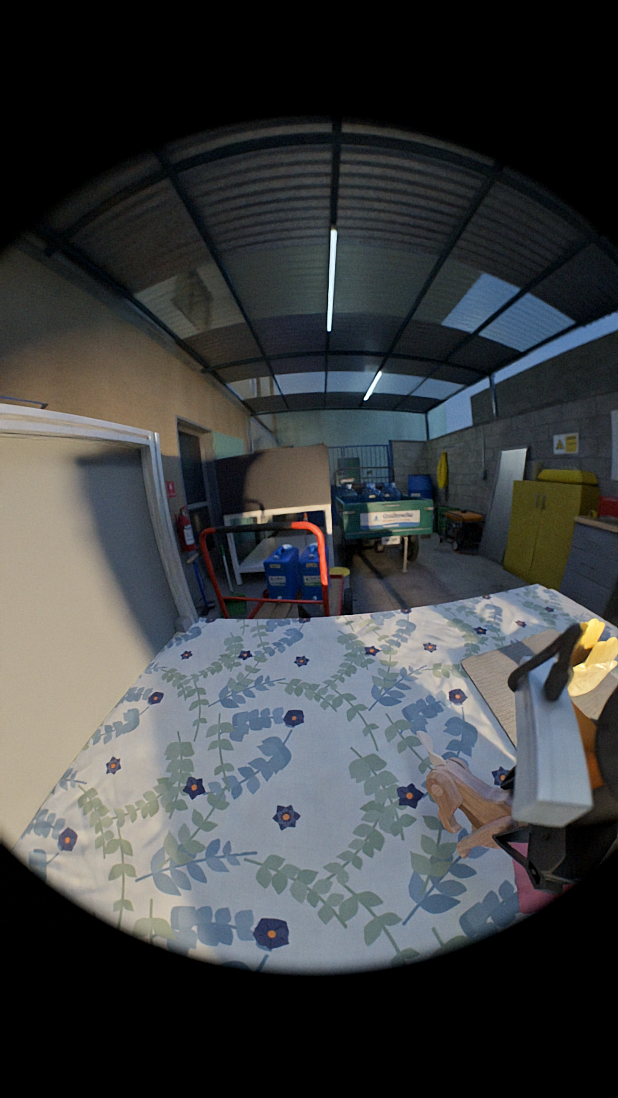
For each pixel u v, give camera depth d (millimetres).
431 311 3474
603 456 838
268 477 2073
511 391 2713
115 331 819
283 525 773
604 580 728
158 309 1257
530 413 1557
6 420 98
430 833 102
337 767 214
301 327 1692
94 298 519
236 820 137
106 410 984
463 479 3261
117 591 359
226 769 207
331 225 501
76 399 727
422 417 7183
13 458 134
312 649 474
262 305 3472
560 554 1245
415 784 169
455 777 108
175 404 1791
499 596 549
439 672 351
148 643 425
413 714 279
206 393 2407
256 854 98
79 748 160
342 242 651
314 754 237
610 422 677
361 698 331
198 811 139
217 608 1974
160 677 375
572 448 1151
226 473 2063
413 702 302
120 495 380
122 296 714
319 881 70
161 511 486
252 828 129
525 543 1696
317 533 764
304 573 1434
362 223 484
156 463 467
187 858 76
